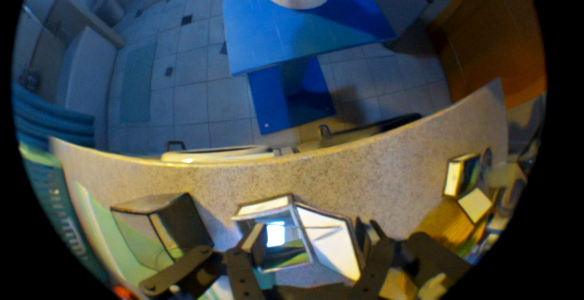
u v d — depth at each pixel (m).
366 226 0.071
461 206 0.075
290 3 0.299
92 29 0.866
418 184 0.139
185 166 0.160
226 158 0.286
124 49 1.303
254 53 0.280
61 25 0.522
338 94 1.094
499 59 0.408
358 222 0.081
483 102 0.159
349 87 1.105
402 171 0.148
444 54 1.070
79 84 0.724
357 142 0.172
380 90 1.090
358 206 0.140
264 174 0.157
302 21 0.298
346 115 1.048
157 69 1.201
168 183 0.151
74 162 0.141
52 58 0.526
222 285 0.095
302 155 0.166
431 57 1.162
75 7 0.533
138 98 1.124
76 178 0.128
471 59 0.736
